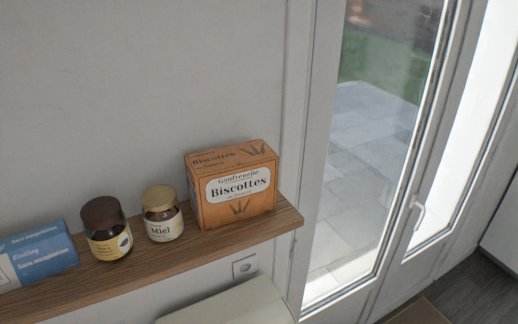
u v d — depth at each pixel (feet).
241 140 2.475
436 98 3.500
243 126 2.421
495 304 6.472
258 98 2.362
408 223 4.621
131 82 1.877
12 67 1.521
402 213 4.443
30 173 1.828
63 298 1.726
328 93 2.660
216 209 2.142
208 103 2.191
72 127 1.831
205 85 2.116
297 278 3.902
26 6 1.422
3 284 1.689
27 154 1.768
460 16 3.010
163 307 3.005
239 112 2.344
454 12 3.005
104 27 1.656
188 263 1.995
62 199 2.010
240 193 2.153
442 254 6.501
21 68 1.546
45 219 2.014
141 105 1.976
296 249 3.529
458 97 3.716
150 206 1.930
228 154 2.149
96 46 1.684
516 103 4.715
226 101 2.249
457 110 3.851
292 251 3.507
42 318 1.661
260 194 2.235
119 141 2.018
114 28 1.684
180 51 1.926
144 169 2.202
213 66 2.076
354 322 5.986
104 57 1.733
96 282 1.836
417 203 4.275
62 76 1.671
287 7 2.090
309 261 3.832
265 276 3.246
